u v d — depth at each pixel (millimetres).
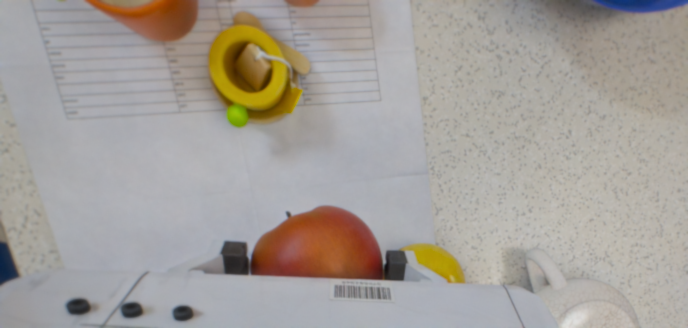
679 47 407
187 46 321
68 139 318
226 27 324
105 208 334
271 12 328
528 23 372
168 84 324
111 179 330
